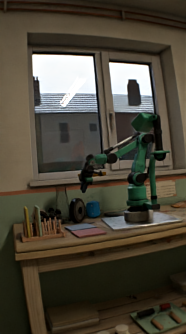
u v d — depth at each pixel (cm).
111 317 143.4
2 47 156.1
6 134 155.3
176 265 186.5
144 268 178.5
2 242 151.5
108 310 151.4
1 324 147.7
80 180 129.8
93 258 106.7
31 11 162.5
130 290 174.6
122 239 106.6
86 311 138.5
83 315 134.2
